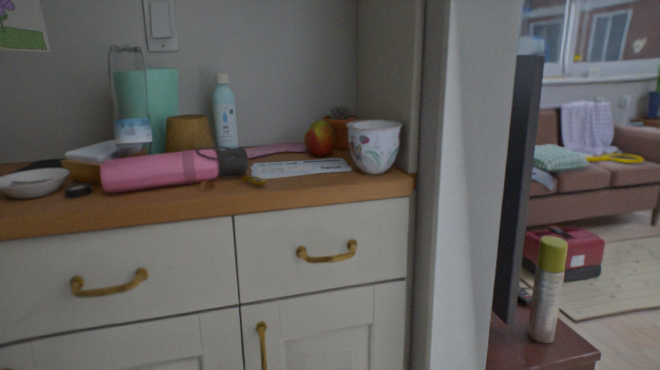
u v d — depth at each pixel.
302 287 0.719
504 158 0.673
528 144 0.859
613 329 1.835
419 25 0.673
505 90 0.641
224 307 0.700
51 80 0.864
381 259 0.745
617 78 3.298
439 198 0.662
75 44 0.858
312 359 0.763
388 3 0.779
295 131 1.020
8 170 0.819
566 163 2.534
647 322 1.887
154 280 0.650
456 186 0.663
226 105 0.877
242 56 0.946
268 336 0.727
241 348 0.720
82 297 0.587
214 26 0.916
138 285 0.646
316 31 0.973
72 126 0.895
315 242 0.703
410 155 0.728
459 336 0.744
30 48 0.840
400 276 0.765
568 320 1.900
